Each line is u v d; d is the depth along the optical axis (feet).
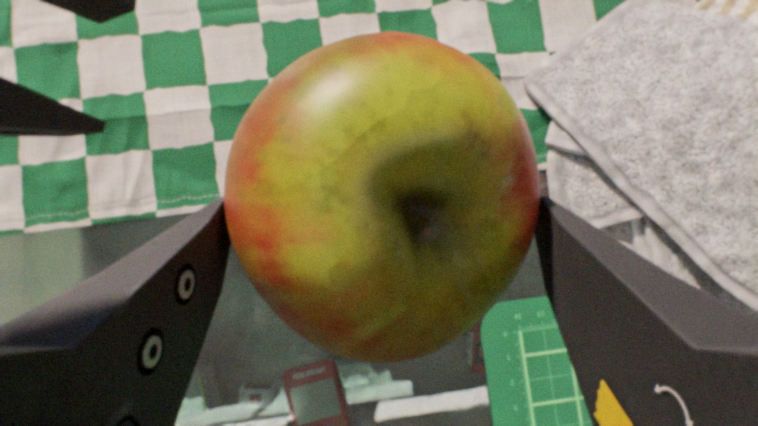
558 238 0.366
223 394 2.624
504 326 0.926
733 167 0.808
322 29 0.985
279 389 2.645
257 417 2.620
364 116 0.323
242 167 0.349
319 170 0.319
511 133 0.353
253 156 0.341
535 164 0.376
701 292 0.282
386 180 0.329
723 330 0.251
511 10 1.015
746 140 0.789
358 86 0.329
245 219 0.346
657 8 0.944
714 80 0.833
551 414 0.911
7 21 0.944
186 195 0.925
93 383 0.256
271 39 0.975
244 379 2.641
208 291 0.375
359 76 0.332
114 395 0.274
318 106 0.328
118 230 2.699
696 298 0.277
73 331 0.253
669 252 0.904
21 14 0.949
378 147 0.323
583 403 0.917
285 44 0.975
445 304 0.360
